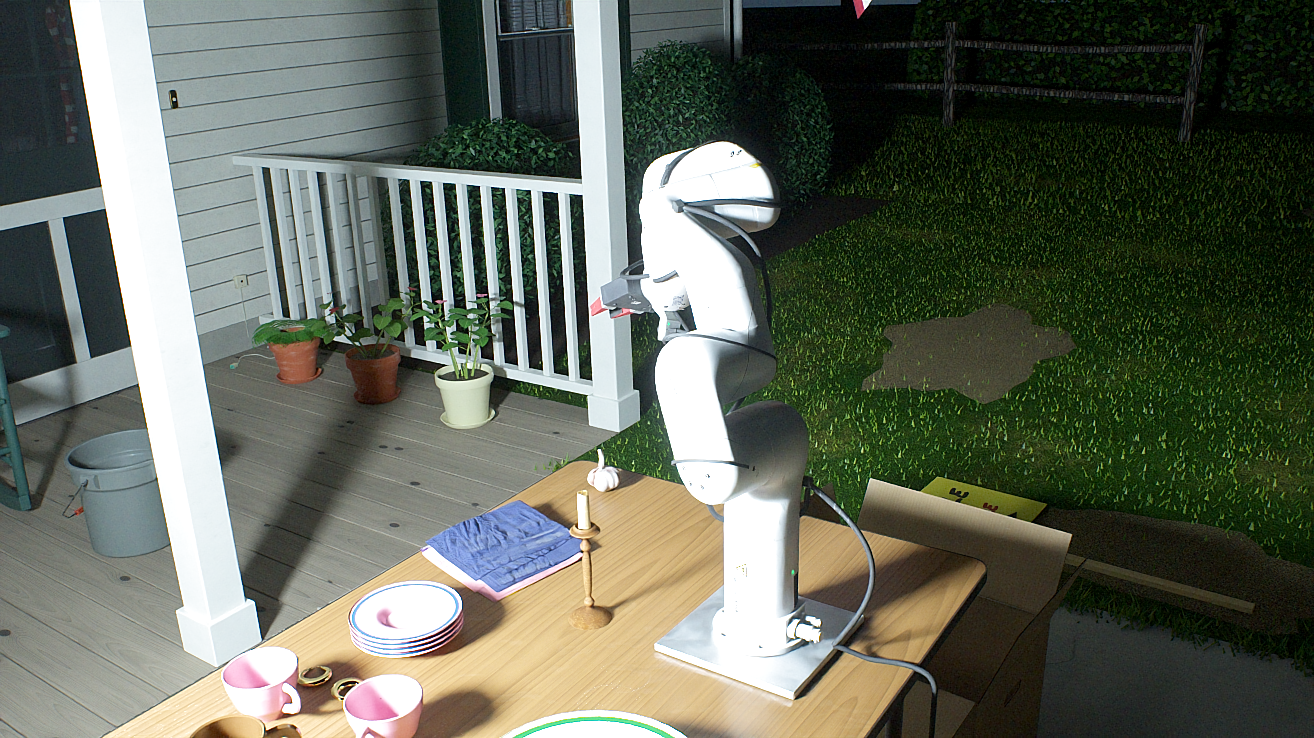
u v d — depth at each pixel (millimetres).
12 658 2729
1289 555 2996
